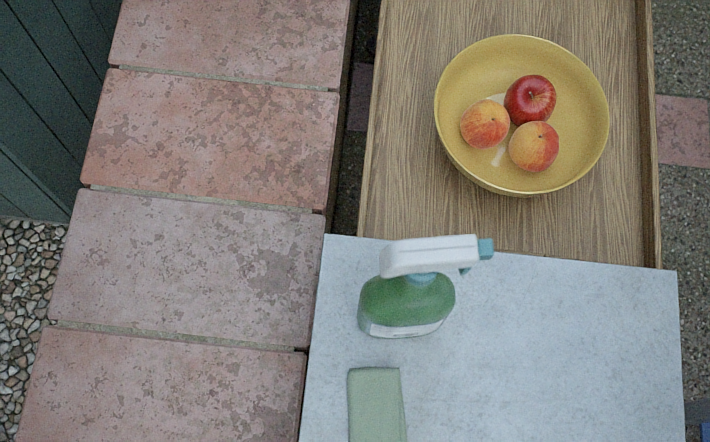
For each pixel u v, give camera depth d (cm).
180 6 113.4
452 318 85.5
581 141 102.7
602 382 83.6
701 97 200.5
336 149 149.9
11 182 155.2
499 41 102.9
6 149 138.0
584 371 83.9
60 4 153.6
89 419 92.5
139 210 101.9
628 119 108.2
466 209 102.5
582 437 81.4
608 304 86.7
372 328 79.2
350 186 187.8
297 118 107.4
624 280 87.7
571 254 100.8
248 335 96.6
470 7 113.8
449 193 103.3
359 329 84.7
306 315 97.7
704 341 177.3
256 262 100.0
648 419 82.3
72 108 165.3
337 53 111.5
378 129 106.3
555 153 99.0
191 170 104.1
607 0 115.1
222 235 101.1
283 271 99.7
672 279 88.0
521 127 99.8
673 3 210.1
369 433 79.6
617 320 86.0
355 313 85.3
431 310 73.0
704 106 199.2
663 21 207.9
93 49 173.9
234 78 110.0
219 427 92.7
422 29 112.2
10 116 137.3
